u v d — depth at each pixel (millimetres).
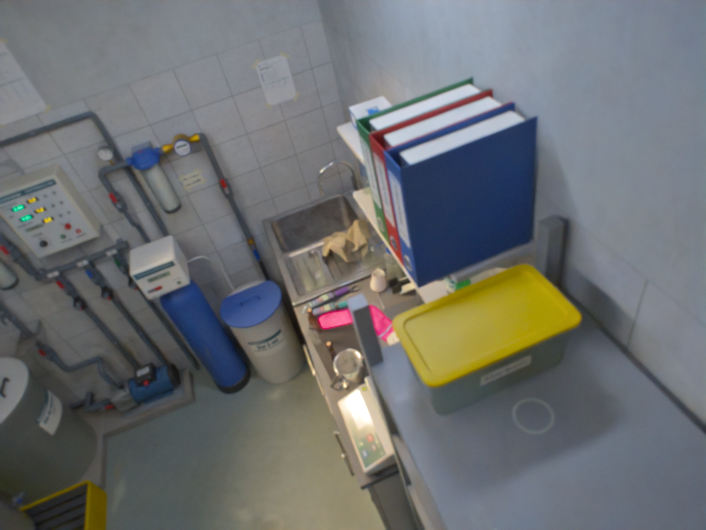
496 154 934
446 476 827
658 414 829
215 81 2223
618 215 823
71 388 3029
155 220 2499
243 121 2377
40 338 2736
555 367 931
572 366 925
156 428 2954
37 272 2429
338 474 2521
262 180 2604
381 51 1622
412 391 956
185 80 2178
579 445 819
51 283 2556
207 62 2164
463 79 1158
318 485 2501
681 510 723
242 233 2763
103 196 2370
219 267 2851
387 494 1661
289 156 2572
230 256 2830
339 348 1970
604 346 941
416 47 1344
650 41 637
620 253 856
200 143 2372
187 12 2023
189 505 2565
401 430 903
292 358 2927
